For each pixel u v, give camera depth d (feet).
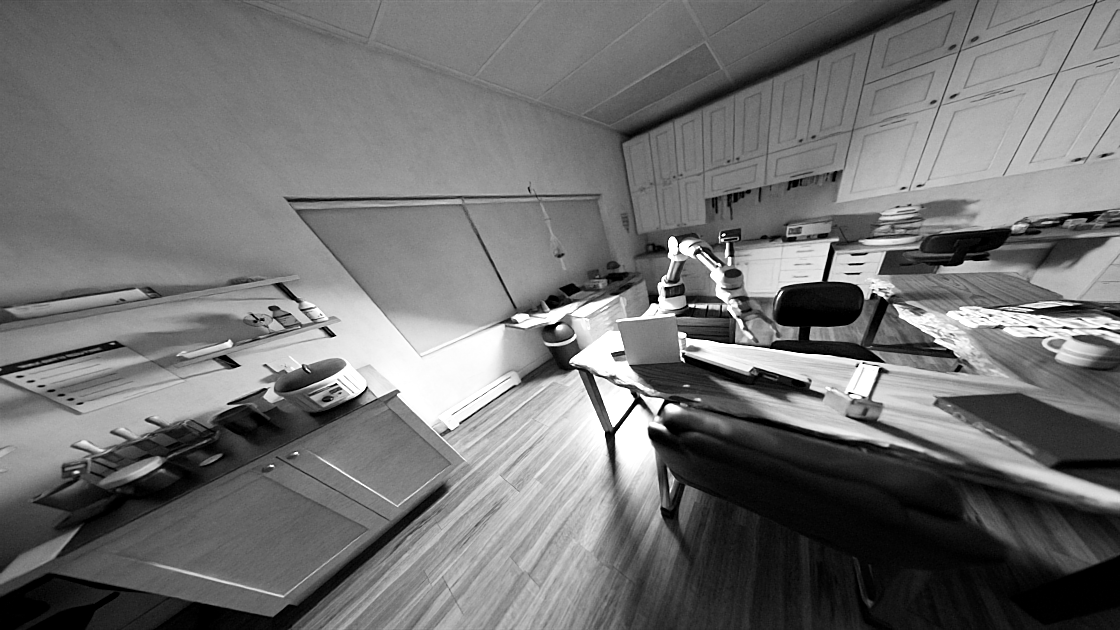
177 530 2.385
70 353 2.743
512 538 3.561
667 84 7.349
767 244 9.177
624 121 9.439
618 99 7.674
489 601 2.966
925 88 6.068
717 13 5.041
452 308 6.179
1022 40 5.163
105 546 2.115
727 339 4.382
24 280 2.543
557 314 7.055
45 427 2.693
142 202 2.960
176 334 3.223
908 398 2.329
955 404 2.064
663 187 10.607
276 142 3.666
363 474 3.471
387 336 4.983
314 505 3.116
